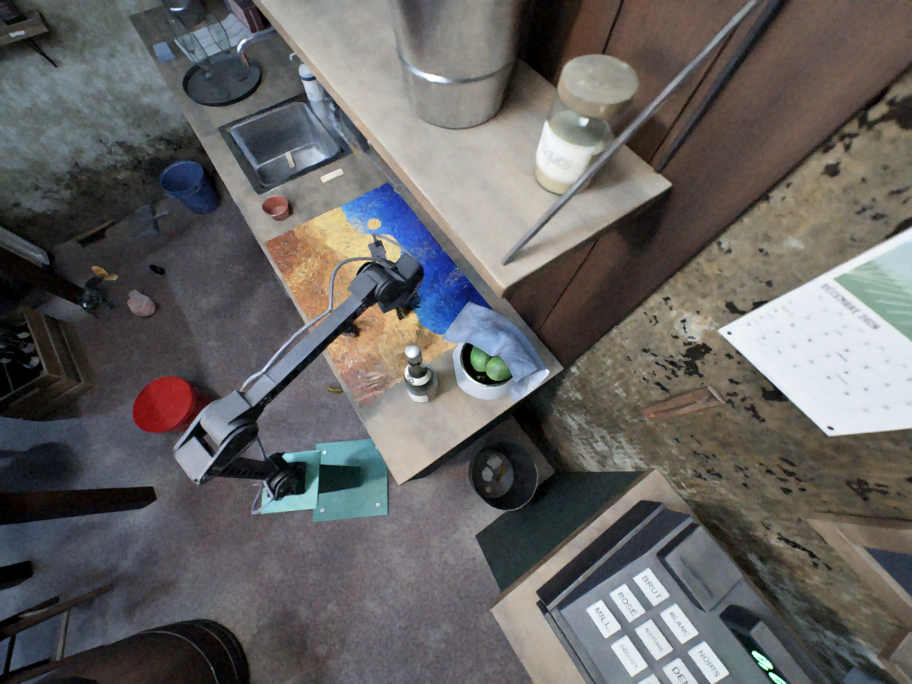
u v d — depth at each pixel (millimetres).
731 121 375
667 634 646
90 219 2287
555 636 785
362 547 1649
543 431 1597
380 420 965
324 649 1505
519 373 915
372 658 1494
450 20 365
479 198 451
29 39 1584
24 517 1203
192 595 1577
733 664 616
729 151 391
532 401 1501
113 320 2091
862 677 668
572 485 1341
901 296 341
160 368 1978
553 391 1245
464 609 1560
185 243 2302
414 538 1664
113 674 1044
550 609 718
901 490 445
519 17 392
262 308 2123
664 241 521
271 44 1605
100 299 2041
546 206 446
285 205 1235
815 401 466
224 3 1729
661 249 533
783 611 788
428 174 466
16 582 1557
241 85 1490
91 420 1869
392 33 584
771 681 598
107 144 2038
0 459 1794
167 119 2106
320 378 1958
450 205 446
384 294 692
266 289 2173
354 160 1333
